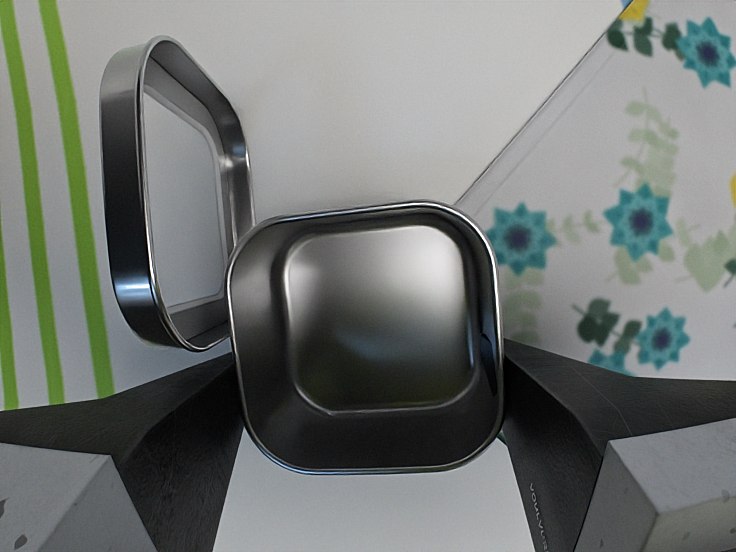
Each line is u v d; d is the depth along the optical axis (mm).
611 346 115
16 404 131
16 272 129
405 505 123
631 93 111
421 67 117
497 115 116
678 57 109
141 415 58
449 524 122
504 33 115
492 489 121
